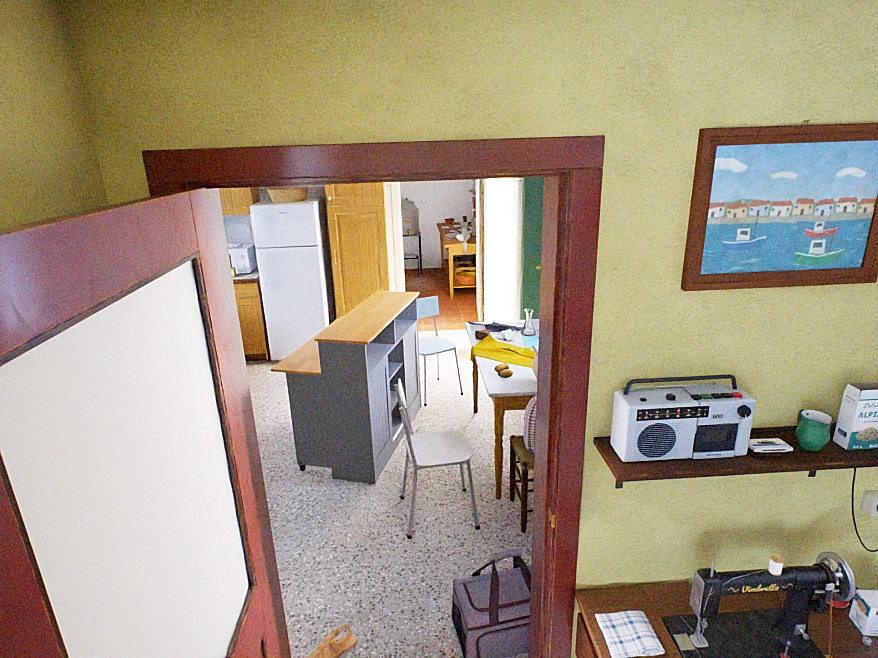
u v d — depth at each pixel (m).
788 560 1.794
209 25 1.208
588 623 1.634
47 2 1.124
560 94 1.294
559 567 1.736
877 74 1.318
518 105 1.296
